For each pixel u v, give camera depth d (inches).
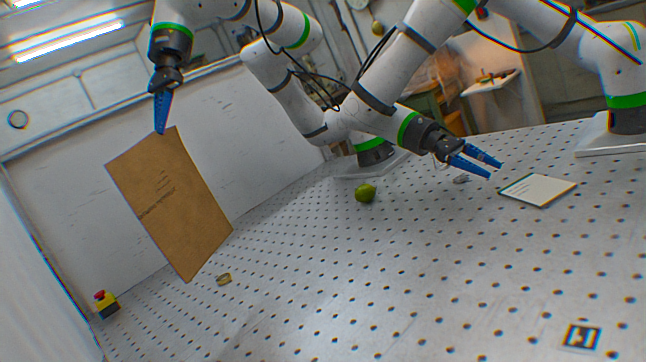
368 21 122.96
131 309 47.98
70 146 52.24
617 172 29.58
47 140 49.16
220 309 38.02
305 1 181.45
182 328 37.42
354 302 29.77
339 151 120.73
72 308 41.02
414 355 22.03
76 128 52.40
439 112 101.96
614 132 34.26
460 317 23.27
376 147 59.54
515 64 96.97
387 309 27.22
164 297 47.23
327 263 37.82
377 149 59.60
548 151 39.36
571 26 36.42
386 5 115.39
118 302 52.61
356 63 178.98
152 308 45.45
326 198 57.08
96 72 193.71
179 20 34.70
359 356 23.93
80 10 132.61
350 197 53.02
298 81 75.24
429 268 29.68
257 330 31.99
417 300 26.70
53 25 132.13
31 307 16.46
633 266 20.04
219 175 66.41
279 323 31.35
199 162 64.12
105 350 39.53
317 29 48.30
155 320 41.80
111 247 55.13
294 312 32.00
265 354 28.13
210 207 37.18
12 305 13.52
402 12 112.84
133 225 57.22
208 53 232.37
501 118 107.29
